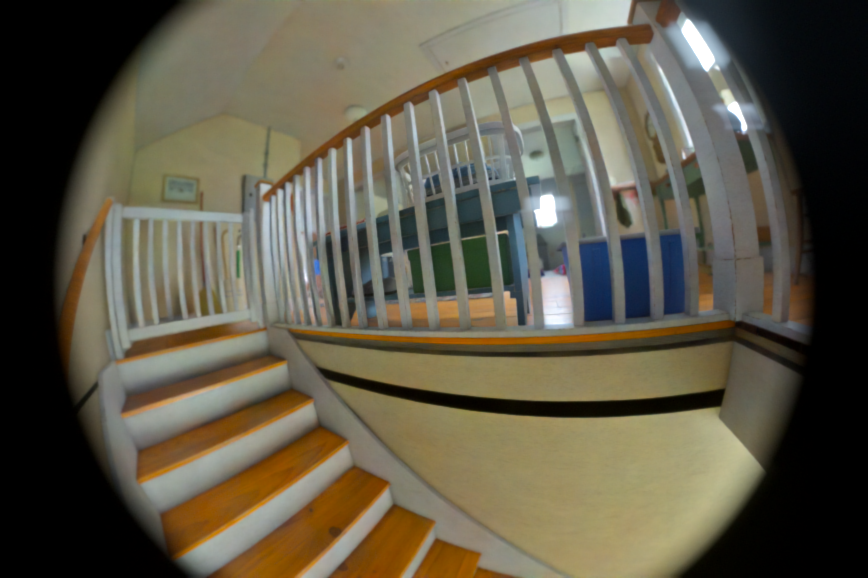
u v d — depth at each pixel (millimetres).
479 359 655
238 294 1722
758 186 564
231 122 1693
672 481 365
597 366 499
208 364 936
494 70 547
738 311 288
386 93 2093
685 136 1125
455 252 677
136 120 672
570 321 659
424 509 813
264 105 1748
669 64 301
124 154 639
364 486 861
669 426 392
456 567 628
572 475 530
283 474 704
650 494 397
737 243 284
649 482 404
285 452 853
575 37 402
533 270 578
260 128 2030
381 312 834
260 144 2062
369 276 1310
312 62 1430
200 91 1021
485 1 1036
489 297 1528
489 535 662
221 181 1703
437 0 1030
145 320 1063
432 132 3032
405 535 713
